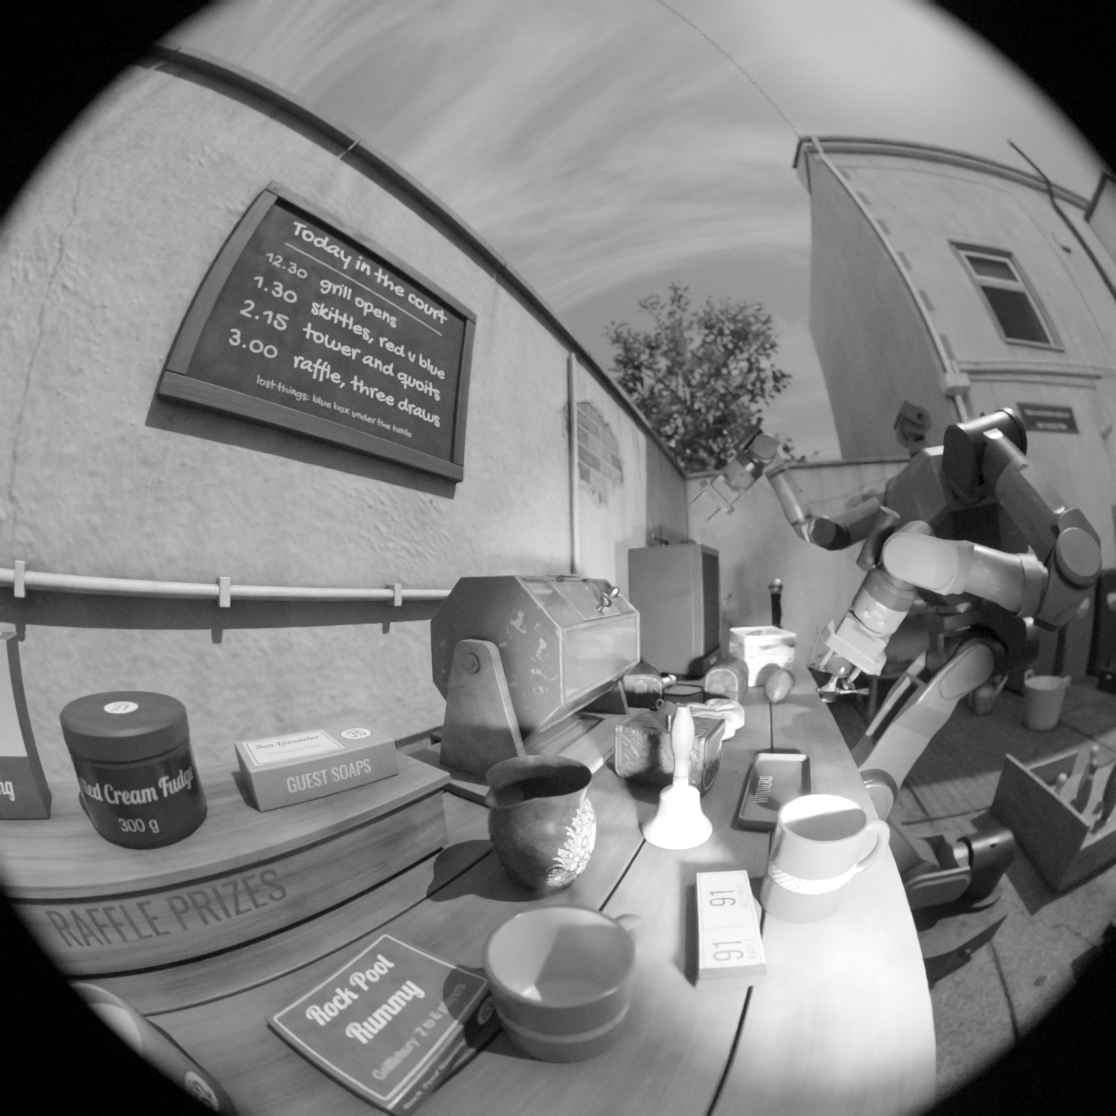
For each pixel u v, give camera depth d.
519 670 0.495
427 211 0.687
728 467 0.954
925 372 2.443
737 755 0.546
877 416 4.147
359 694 0.569
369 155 0.467
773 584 1.203
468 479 0.864
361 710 0.567
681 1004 0.124
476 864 0.303
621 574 1.728
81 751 0.074
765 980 0.127
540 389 1.177
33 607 0.113
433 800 0.317
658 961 0.171
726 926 0.186
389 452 0.637
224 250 0.288
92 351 0.158
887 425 3.838
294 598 0.464
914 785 1.117
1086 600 1.043
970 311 1.909
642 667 0.921
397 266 0.613
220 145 0.179
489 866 0.301
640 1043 0.094
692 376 5.504
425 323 0.714
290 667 0.463
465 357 0.824
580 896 0.259
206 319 0.302
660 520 2.442
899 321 2.636
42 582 0.124
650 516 2.229
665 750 0.452
